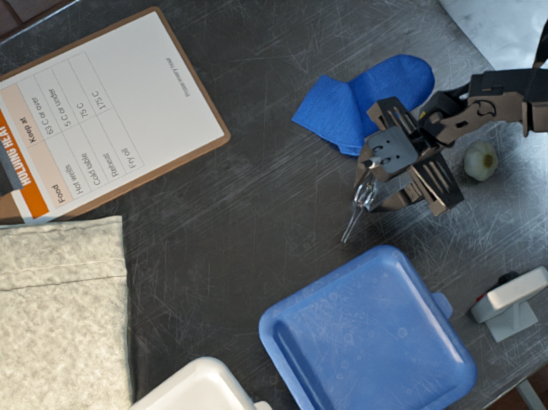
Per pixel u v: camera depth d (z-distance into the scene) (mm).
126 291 1076
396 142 941
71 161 1134
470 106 934
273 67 1185
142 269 1095
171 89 1168
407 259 995
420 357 968
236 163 1141
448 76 1184
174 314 1077
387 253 997
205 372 956
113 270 1077
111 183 1126
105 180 1127
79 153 1138
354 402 952
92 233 1094
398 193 1027
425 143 971
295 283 1091
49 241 1090
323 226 1115
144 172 1131
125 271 1082
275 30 1203
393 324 980
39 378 1035
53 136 1145
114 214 1117
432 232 1114
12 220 1110
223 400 951
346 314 983
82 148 1140
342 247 1107
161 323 1074
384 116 1015
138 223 1114
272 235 1111
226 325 1074
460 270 1099
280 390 1050
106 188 1123
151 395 944
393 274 998
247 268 1097
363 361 966
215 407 949
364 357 968
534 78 925
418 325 980
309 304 984
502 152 1150
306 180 1135
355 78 1180
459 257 1104
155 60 1182
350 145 1132
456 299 1087
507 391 1054
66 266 1078
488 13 1294
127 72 1176
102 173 1130
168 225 1113
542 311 1083
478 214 1122
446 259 1103
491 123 1163
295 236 1111
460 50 1197
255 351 1064
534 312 1083
